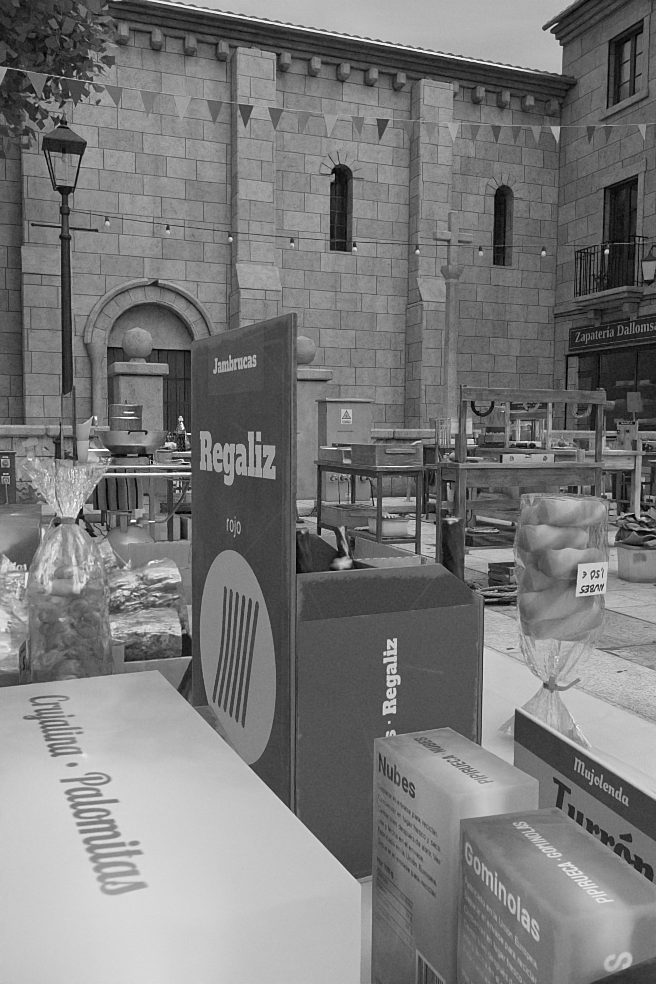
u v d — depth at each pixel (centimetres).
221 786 14.8
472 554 711.6
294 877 11.8
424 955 32.0
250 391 46.9
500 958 25.4
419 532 686.8
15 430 1014.8
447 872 30.4
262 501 45.8
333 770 44.6
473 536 529.7
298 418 1137.3
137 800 14.2
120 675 21.5
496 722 71.7
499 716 73.3
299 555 43.5
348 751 45.0
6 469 869.7
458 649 47.8
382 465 673.2
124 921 10.7
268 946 11.1
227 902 11.2
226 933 10.8
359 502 1005.0
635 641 416.4
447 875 30.4
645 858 32.8
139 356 1076.2
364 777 45.5
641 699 325.5
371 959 36.1
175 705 19.2
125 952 10.3
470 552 723.5
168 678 74.0
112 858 12.3
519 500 544.6
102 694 19.9
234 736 50.6
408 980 33.2
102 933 10.5
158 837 12.9
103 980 10.2
